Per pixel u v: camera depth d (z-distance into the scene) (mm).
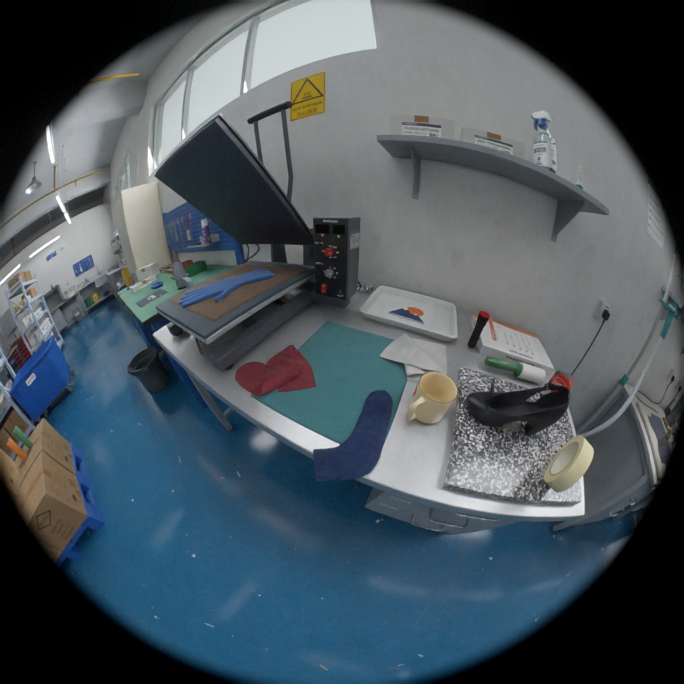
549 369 416
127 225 1137
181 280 985
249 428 1162
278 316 609
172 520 585
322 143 616
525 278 548
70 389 1022
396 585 423
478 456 271
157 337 608
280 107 353
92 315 2861
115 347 1797
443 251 689
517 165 252
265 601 342
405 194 629
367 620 267
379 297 821
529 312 599
